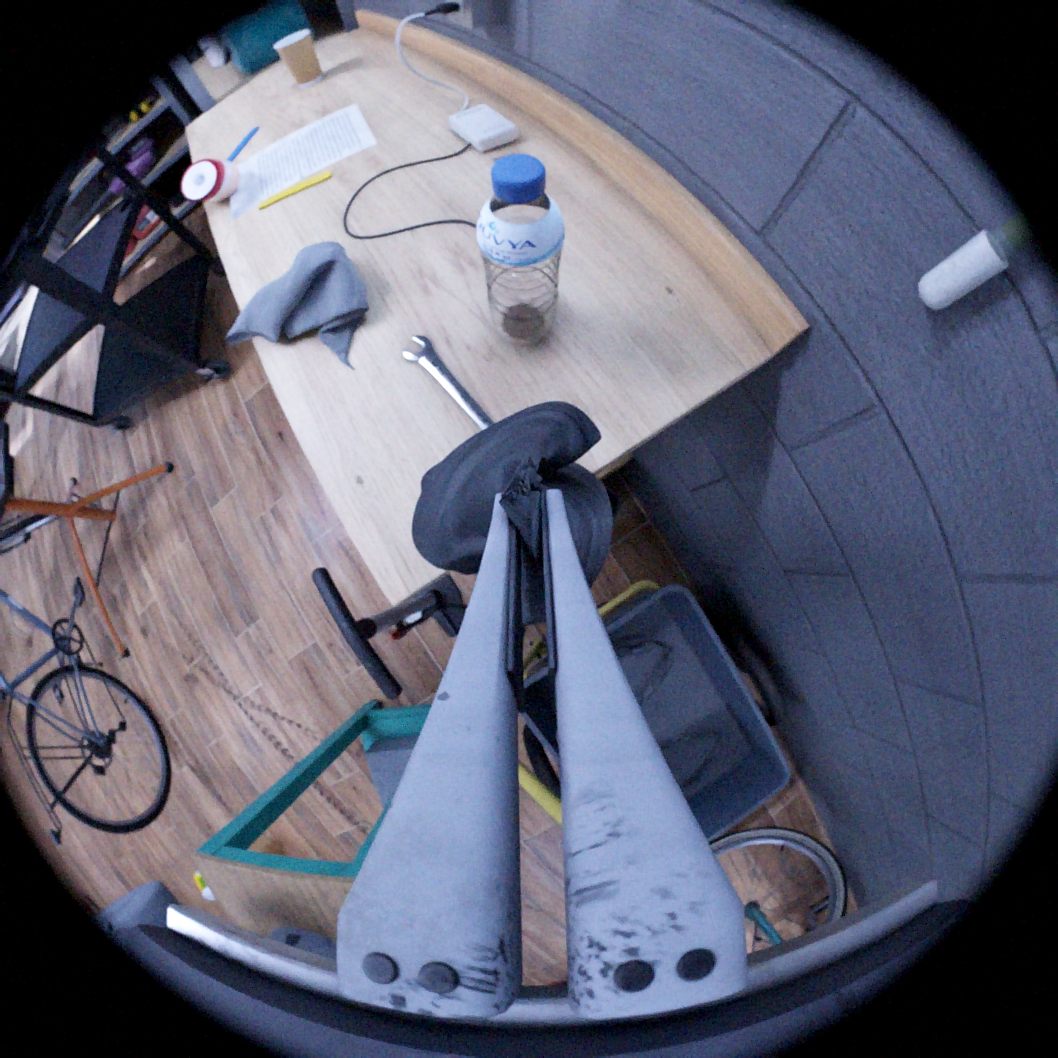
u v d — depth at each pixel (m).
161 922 0.193
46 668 1.281
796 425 0.473
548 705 1.062
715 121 0.258
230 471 1.325
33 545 1.323
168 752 1.222
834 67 0.118
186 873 1.217
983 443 0.219
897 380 0.287
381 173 0.428
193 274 1.178
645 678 1.064
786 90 0.171
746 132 0.242
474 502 0.134
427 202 0.426
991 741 0.286
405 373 0.412
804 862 1.211
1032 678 0.209
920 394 0.268
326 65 0.461
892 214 0.185
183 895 1.204
